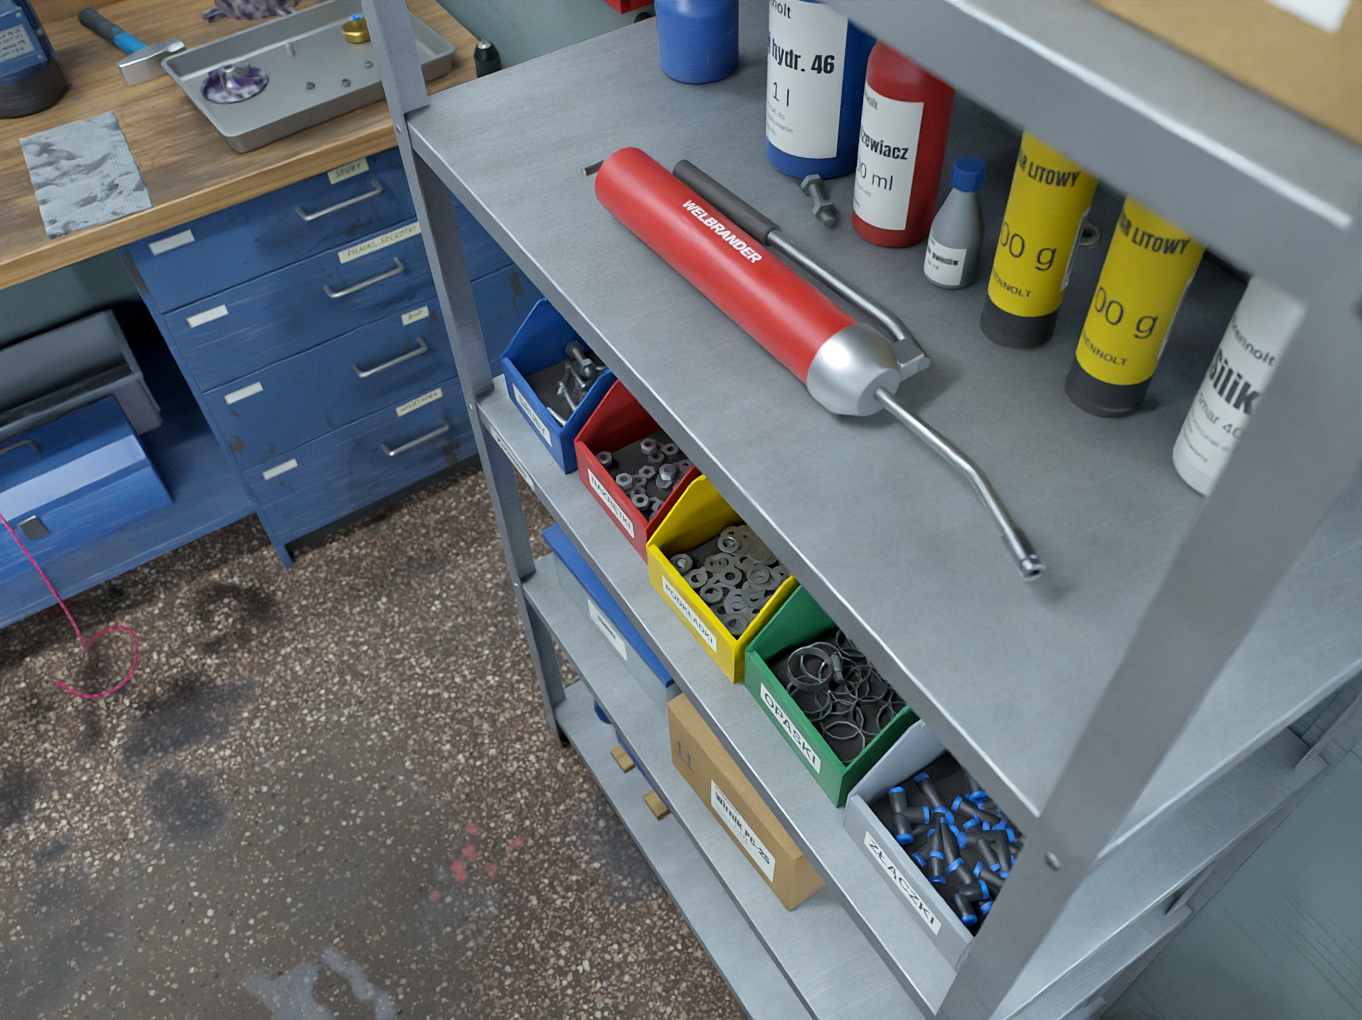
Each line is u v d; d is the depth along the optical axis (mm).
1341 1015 1155
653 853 1753
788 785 1007
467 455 2359
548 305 1272
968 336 824
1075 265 871
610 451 1243
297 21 1905
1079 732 616
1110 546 696
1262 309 616
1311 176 306
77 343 2347
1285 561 357
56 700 2136
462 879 1880
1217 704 623
